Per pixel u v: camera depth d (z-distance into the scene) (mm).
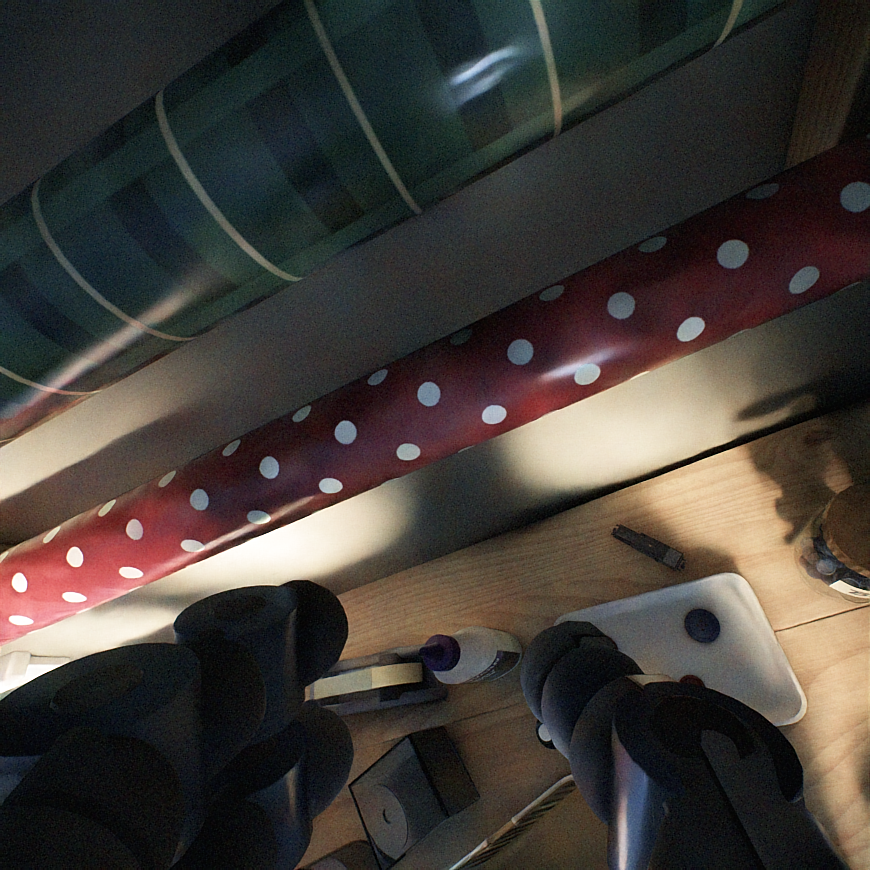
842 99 181
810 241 155
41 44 138
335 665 530
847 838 350
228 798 79
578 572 510
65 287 106
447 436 192
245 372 265
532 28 84
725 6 89
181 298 112
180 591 510
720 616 439
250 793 80
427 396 186
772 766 64
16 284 105
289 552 490
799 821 56
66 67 144
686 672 430
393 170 99
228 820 76
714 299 164
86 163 99
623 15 85
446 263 235
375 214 108
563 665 94
